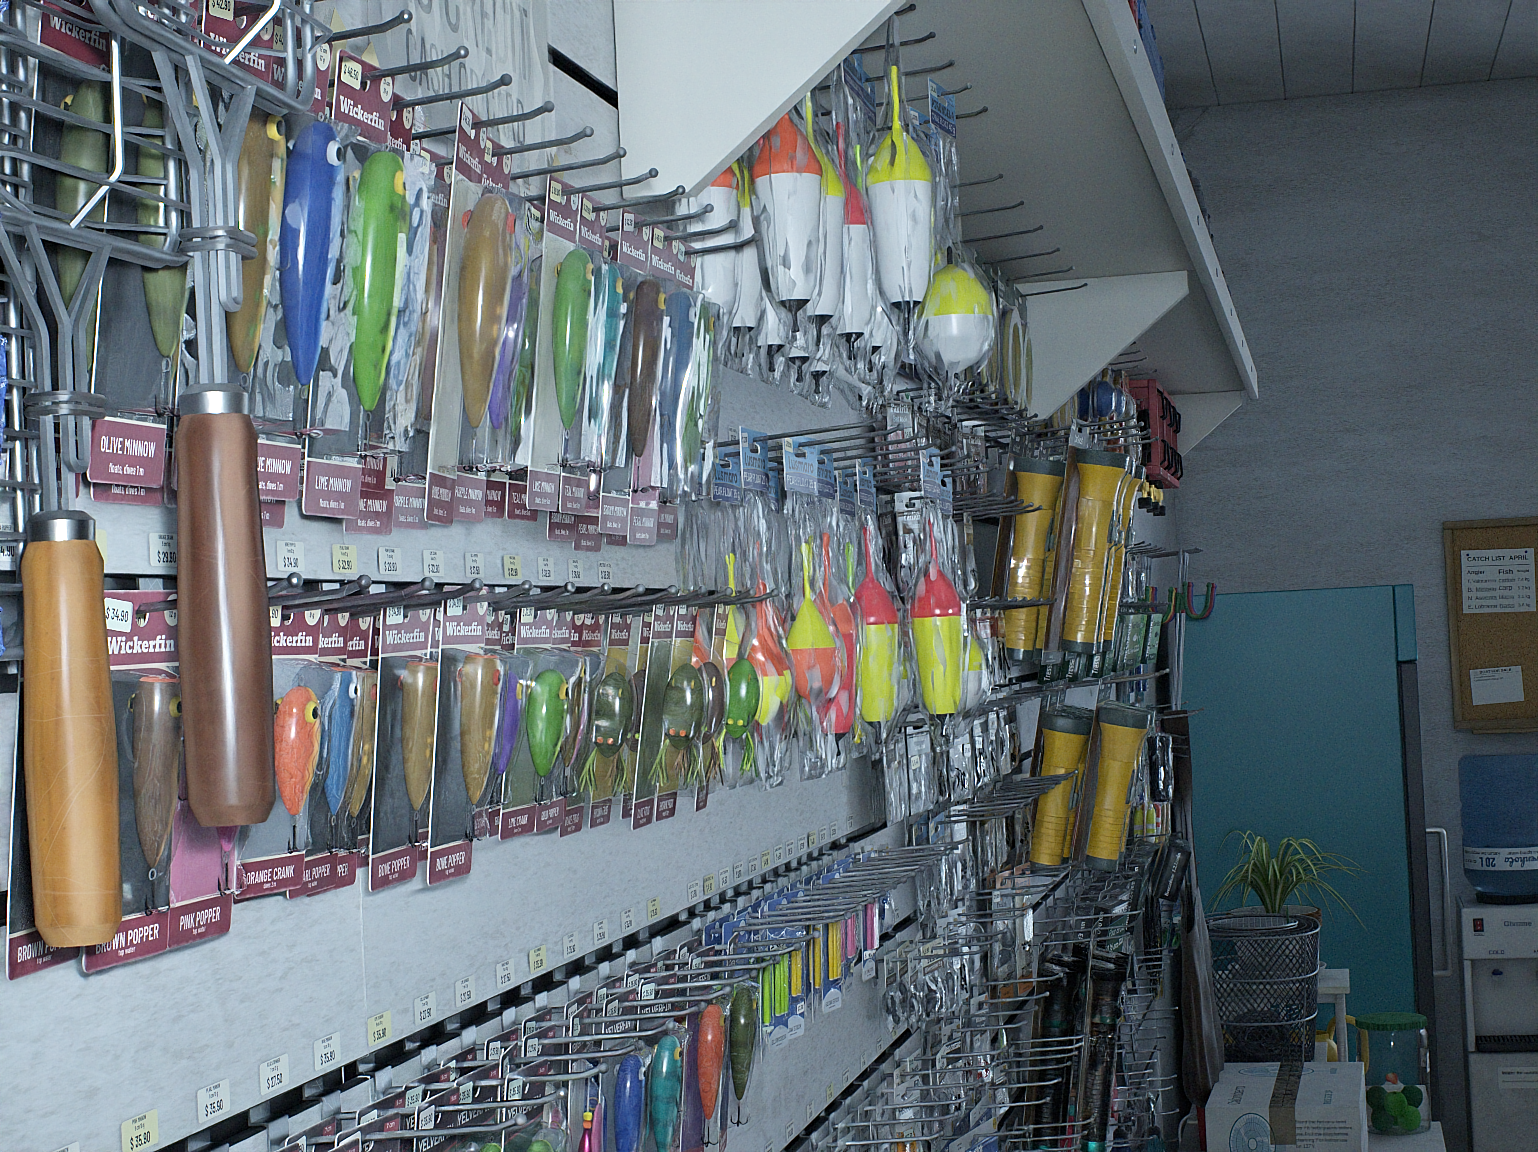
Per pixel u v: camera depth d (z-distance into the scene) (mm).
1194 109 7331
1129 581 4767
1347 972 5467
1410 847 5985
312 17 723
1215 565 7299
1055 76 2177
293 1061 1030
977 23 1971
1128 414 4533
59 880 690
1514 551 7085
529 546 1371
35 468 777
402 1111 1052
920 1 1893
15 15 781
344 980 1087
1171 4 6071
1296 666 6053
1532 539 7077
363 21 1170
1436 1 6158
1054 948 3276
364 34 928
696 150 1577
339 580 1106
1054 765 3166
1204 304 3835
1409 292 7179
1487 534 7107
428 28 1253
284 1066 1019
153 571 932
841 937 1991
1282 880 5383
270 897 1017
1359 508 7204
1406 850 5986
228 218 690
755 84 1569
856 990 2194
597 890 1459
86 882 692
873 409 2385
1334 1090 4575
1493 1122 6732
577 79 1552
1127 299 3460
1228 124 7307
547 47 1459
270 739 689
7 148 650
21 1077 819
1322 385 7234
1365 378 7205
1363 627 6017
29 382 749
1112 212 2923
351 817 1066
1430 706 7149
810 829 2044
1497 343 7119
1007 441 3431
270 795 688
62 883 690
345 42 1137
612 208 1322
